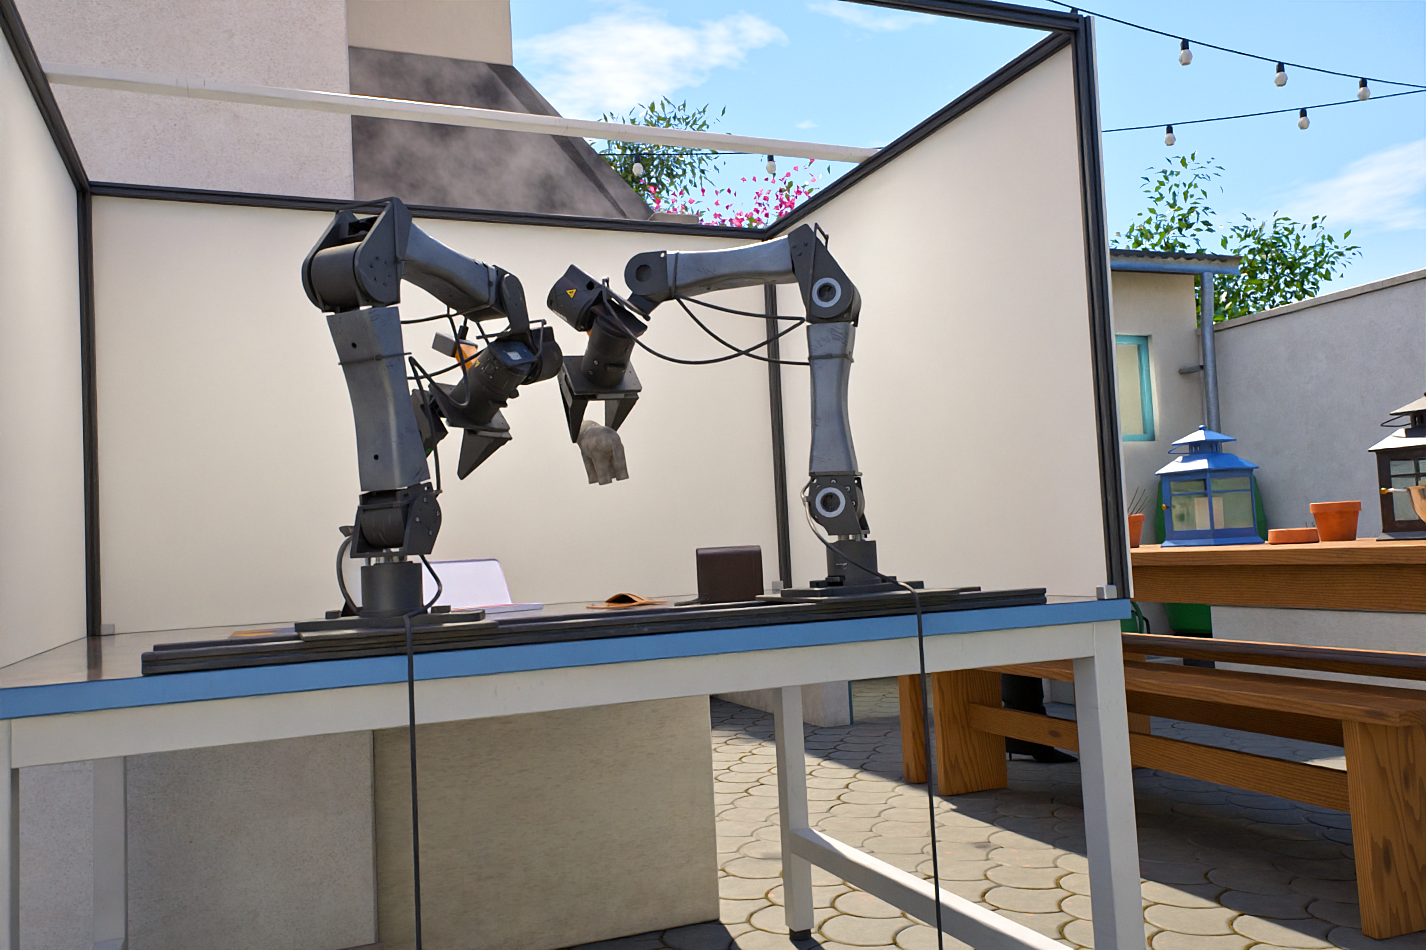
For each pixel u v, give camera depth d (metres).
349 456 2.107
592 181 2.603
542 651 1.187
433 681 1.154
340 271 1.167
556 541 2.242
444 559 2.158
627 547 2.296
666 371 2.355
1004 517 1.723
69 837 1.975
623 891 2.394
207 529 2.009
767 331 2.442
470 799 2.292
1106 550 1.492
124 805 1.885
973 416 1.790
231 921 2.057
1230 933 2.257
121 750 1.047
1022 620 1.416
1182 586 2.664
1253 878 2.599
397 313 1.215
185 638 1.674
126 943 1.883
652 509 2.322
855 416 2.137
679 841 2.446
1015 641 1.422
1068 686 5.325
